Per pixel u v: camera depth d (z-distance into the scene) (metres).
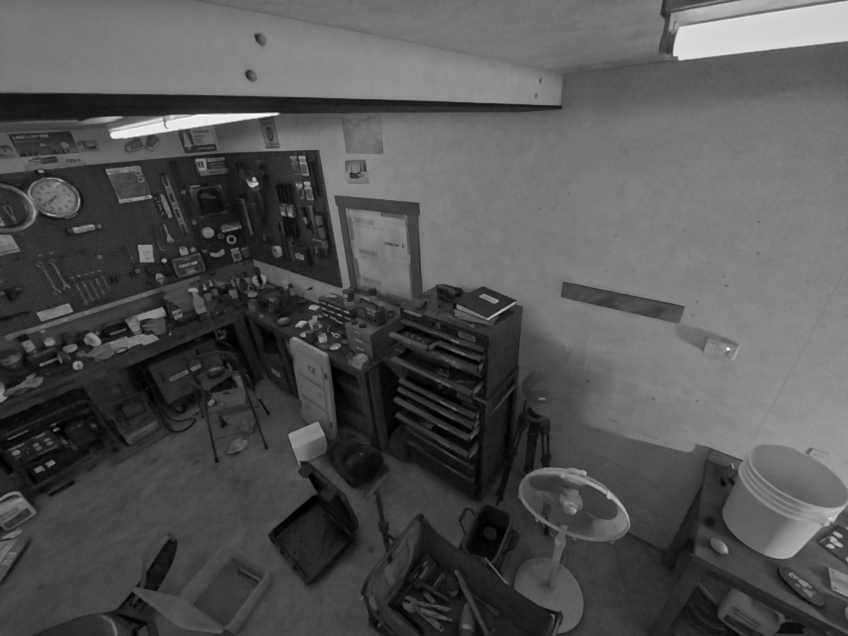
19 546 2.469
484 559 1.817
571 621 1.962
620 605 2.035
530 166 1.842
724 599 1.755
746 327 1.532
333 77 0.726
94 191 3.116
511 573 2.221
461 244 2.322
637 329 1.831
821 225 1.265
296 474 2.970
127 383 3.709
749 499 1.407
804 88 1.162
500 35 0.845
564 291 1.981
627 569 2.199
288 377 3.752
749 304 1.493
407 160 2.323
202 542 2.494
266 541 2.481
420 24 0.720
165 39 0.506
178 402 3.622
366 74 0.785
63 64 0.435
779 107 1.216
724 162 1.365
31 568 2.375
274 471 3.008
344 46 0.726
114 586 2.259
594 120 1.582
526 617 1.710
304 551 2.405
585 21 0.761
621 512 1.479
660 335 1.772
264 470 3.022
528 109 1.488
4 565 2.354
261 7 0.570
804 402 1.504
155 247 3.587
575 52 1.099
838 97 1.124
